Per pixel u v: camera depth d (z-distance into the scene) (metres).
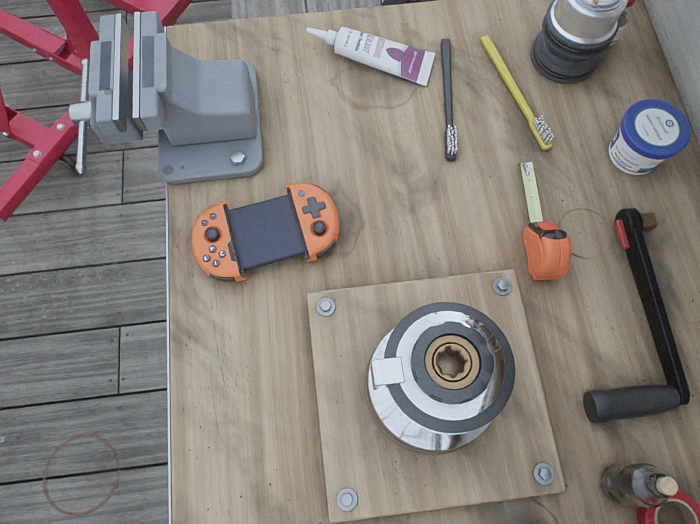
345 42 0.741
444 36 0.785
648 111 0.670
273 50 0.776
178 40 0.782
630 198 0.698
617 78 0.760
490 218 0.689
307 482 0.585
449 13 0.799
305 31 0.788
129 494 1.416
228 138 0.702
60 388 1.507
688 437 0.601
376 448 0.578
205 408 0.611
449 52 0.765
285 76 0.761
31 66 1.869
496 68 0.766
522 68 0.766
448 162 0.716
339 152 0.721
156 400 1.496
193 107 0.645
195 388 0.619
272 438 0.601
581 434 0.602
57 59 1.733
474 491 0.564
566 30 0.690
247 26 0.791
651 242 0.678
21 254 1.639
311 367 0.626
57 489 1.420
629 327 0.642
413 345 0.477
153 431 1.469
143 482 1.425
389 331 0.620
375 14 0.798
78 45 1.586
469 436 0.540
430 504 0.560
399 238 0.680
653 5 0.783
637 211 0.653
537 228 0.640
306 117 0.739
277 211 0.670
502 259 0.671
